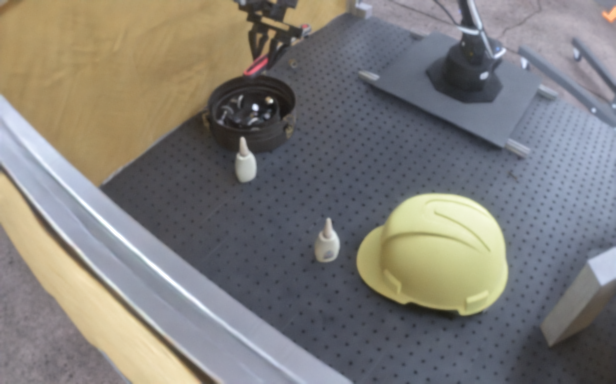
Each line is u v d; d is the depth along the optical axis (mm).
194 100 1225
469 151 1171
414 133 1210
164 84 1120
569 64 2898
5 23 688
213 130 1165
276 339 242
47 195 303
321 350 833
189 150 1163
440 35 1483
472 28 1135
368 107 1275
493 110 1238
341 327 864
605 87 2754
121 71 988
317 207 1051
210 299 256
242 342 245
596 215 1034
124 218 292
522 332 845
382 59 1426
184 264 271
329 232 898
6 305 1687
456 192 1082
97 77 945
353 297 906
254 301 898
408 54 1402
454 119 1209
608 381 749
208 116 1246
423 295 839
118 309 266
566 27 3258
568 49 3032
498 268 821
